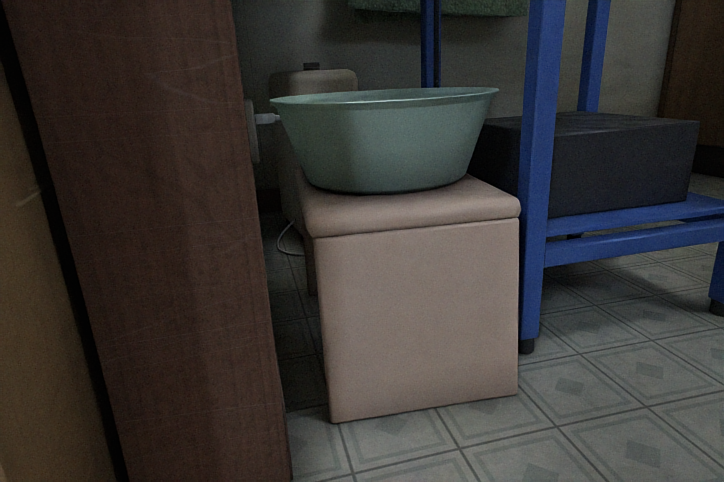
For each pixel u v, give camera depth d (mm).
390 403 492
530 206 527
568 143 572
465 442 458
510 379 511
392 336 476
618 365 563
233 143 305
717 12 1256
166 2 274
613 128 590
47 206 303
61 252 314
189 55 285
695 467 422
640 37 1375
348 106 443
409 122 453
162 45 280
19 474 235
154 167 298
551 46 478
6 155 260
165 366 339
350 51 1193
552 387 529
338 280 453
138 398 342
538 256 550
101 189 295
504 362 505
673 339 610
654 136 599
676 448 443
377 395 487
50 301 289
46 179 307
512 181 658
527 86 502
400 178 486
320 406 516
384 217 448
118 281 314
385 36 1203
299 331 668
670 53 1397
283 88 917
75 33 268
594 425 473
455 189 509
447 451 448
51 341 284
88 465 317
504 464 431
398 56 1226
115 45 274
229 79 294
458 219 461
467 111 476
